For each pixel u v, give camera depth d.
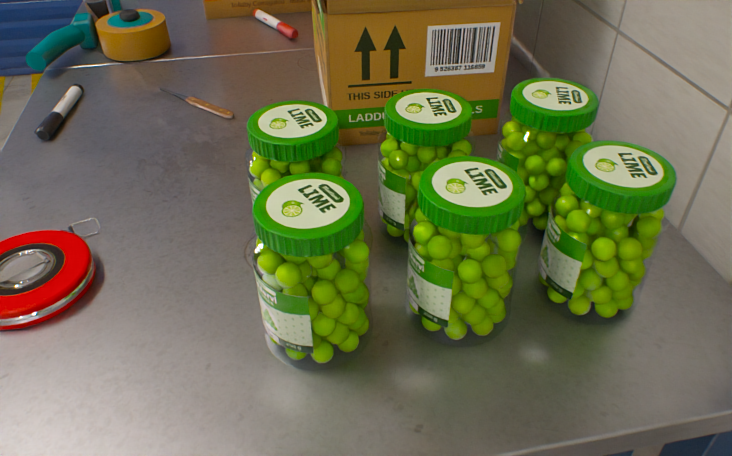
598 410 0.457
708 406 0.460
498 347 0.506
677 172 0.623
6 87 2.802
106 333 0.519
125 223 0.640
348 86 0.712
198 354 0.501
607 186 0.450
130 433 0.443
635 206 0.448
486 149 0.756
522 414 0.455
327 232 0.408
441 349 0.504
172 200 0.672
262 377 0.482
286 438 0.440
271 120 0.531
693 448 0.555
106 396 0.469
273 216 0.422
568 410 0.458
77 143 0.769
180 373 0.486
